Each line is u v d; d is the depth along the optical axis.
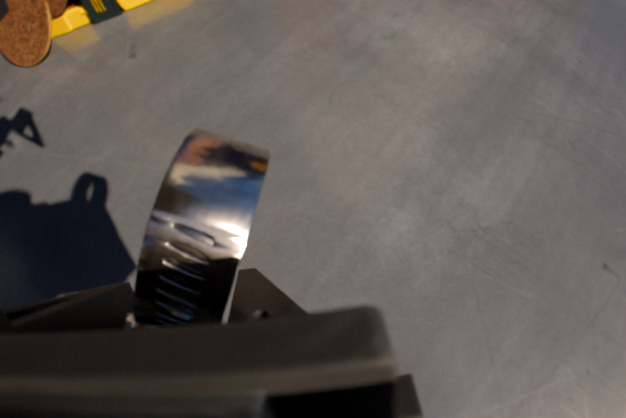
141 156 0.340
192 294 0.062
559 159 0.304
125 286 0.091
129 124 0.358
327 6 0.405
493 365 0.244
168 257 0.060
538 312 0.255
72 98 0.386
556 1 0.395
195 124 0.349
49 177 0.343
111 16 0.438
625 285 0.254
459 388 0.241
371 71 0.358
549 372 0.237
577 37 0.367
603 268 0.262
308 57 0.372
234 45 0.390
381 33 0.380
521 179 0.300
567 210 0.285
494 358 0.246
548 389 0.232
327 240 0.293
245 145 0.074
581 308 0.252
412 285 0.274
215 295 0.062
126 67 0.395
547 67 0.349
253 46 0.386
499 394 0.236
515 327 0.253
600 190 0.289
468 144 0.317
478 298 0.265
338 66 0.364
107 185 0.331
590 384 0.229
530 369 0.240
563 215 0.283
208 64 0.381
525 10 0.388
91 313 0.074
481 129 0.322
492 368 0.244
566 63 0.350
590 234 0.274
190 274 0.061
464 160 0.311
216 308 0.063
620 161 0.298
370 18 0.391
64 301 0.075
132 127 0.356
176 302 0.063
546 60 0.353
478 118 0.327
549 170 0.301
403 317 0.265
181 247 0.061
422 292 0.271
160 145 0.343
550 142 0.312
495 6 0.392
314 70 0.364
